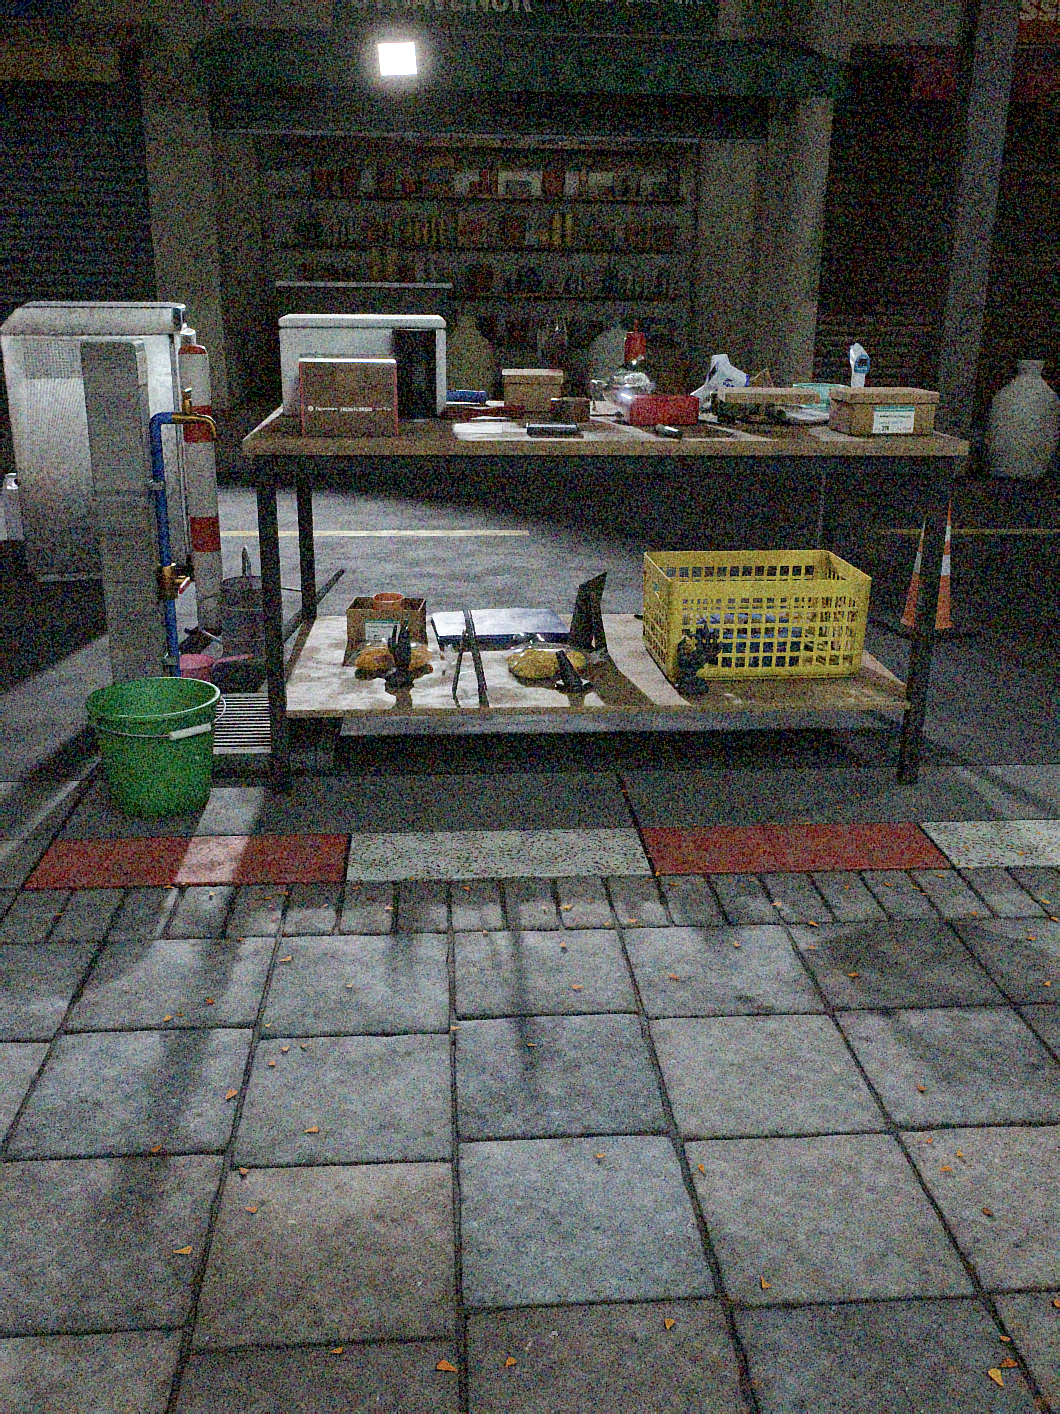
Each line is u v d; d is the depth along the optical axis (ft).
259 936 7.432
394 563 16.816
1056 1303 4.805
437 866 8.266
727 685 9.830
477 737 10.573
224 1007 6.679
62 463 15.146
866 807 9.268
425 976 7.000
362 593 15.236
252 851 8.448
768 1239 5.120
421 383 9.497
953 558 17.510
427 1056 6.285
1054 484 23.896
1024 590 15.753
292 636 13.418
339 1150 5.609
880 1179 5.468
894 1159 5.594
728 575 10.786
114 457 9.522
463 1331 4.681
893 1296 4.848
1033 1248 5.089
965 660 12.856
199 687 9.359
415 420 9.571
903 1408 4.363
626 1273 4.936
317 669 10.104
